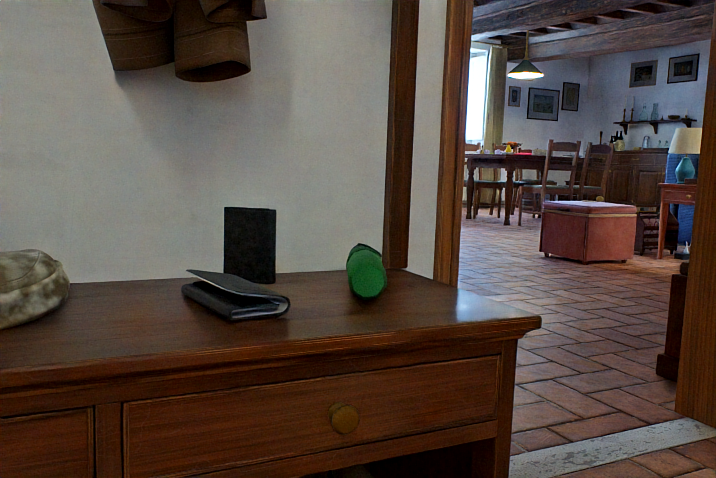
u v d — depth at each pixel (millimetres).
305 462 675
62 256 858
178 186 914
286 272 1004
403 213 1058
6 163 815
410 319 730
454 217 1111
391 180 1041
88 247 871
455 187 1107
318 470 683
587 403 1778
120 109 867
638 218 4891
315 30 976
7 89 806
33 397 549
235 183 951
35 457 557
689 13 6761
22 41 807
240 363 618
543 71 9936
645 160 8845
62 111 836
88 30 838
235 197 953
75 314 698
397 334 682
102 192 870
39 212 839
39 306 651
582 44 8136
